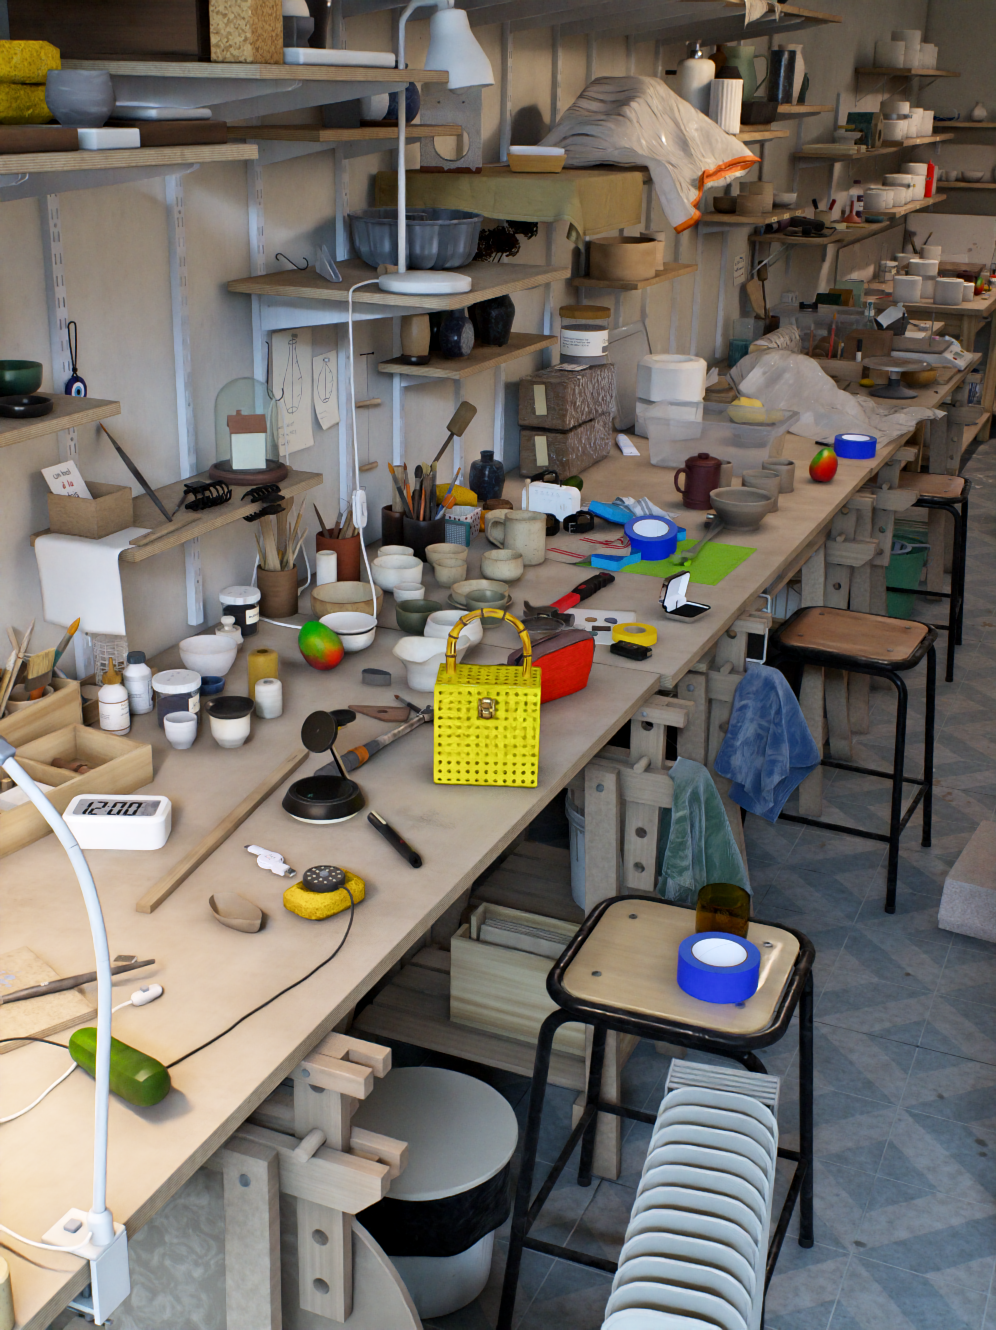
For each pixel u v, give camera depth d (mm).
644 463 4235
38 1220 1395
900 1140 2873
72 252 2395
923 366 5144
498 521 3327
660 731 2667
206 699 2565
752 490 3677
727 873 2711
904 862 3906
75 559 2326
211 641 2716
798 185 6543
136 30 2052
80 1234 1370
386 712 2523
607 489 3954
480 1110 2487
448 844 2095
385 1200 2331
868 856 3933
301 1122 1727
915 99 8685
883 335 5600
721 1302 1615
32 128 1670
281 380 3007
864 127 6801
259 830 2123
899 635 3690
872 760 4497
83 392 2424
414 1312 1797
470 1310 2455
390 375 3424
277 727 2461
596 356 4123
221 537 2903
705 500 3771
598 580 3151
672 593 3039
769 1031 2132
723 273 5675
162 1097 1521
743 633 3119
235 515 2544
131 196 2505
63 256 2378
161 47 2045
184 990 1748
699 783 2661
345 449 3259
